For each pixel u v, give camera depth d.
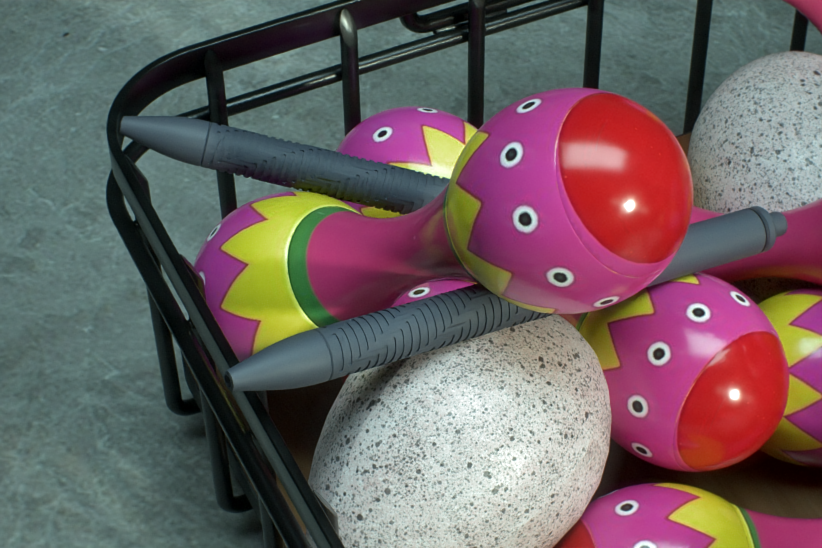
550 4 0.507
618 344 0.415
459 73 0.621
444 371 0.390
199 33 0.638
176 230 0.571
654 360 0.409
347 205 0.438
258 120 0.606
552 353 0.398
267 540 0.433
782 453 0.451
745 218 0.427
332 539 0.358
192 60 0.463
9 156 0.596
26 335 0.542
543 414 0.390
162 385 0.528
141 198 0.424
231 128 0.439
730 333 0.410
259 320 0.423
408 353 0.386
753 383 0.408
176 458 0.510
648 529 0.402
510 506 0.387
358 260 0.412
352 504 0.389
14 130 0.605
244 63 0.471
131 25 0.642
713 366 0.406
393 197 0.442
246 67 0.625
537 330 0.400
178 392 0.497
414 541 0.386
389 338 0.381
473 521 0.386
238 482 0.504
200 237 0.569
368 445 0.390
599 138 0.354
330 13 0.473
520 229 0.357
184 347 0.423
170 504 0.499
